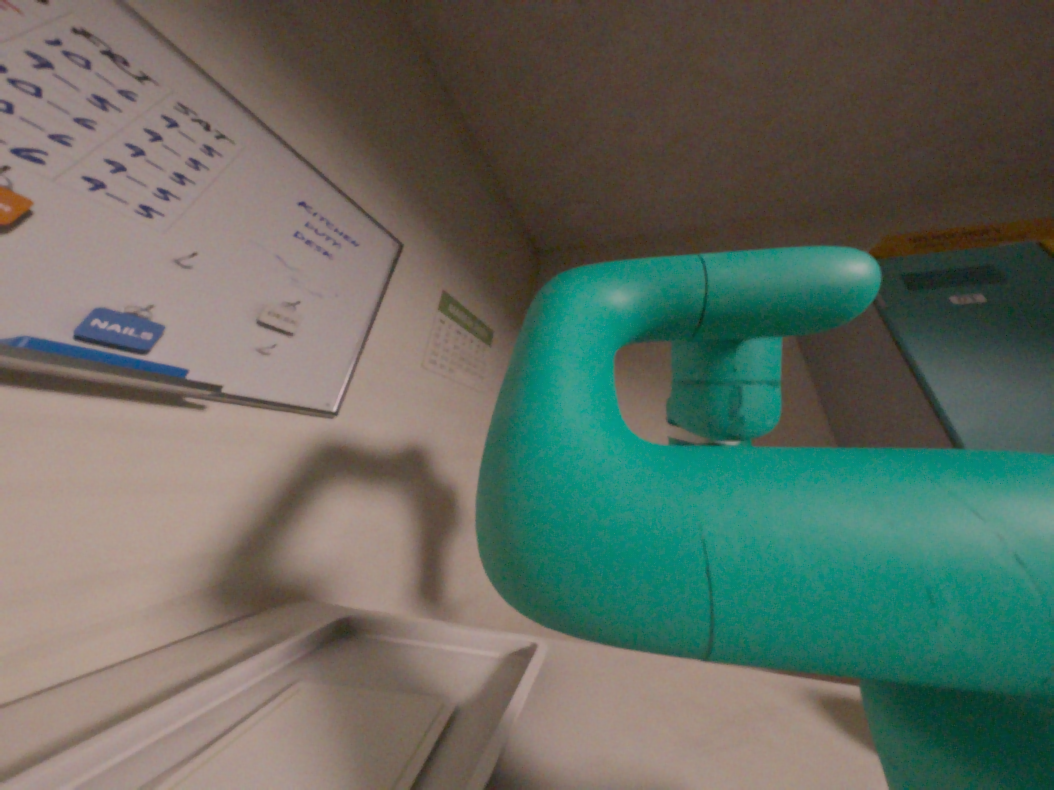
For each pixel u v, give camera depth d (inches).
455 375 34.95
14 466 10.56
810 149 47.15
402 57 32.46
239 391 16.11
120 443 12.70
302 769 7.44
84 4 12.71
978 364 25.46
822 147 46.82
